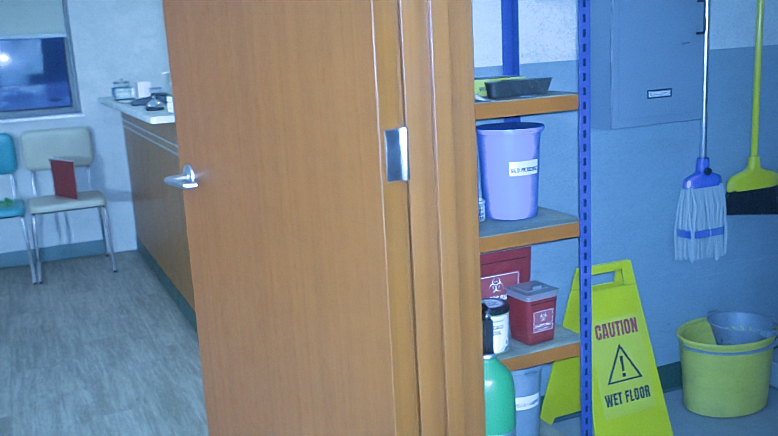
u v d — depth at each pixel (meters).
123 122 5.568
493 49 2.559
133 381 3.457
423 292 1.479
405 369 1.487
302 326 1.740
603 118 2.664
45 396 3.357
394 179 1.415
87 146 5.480
